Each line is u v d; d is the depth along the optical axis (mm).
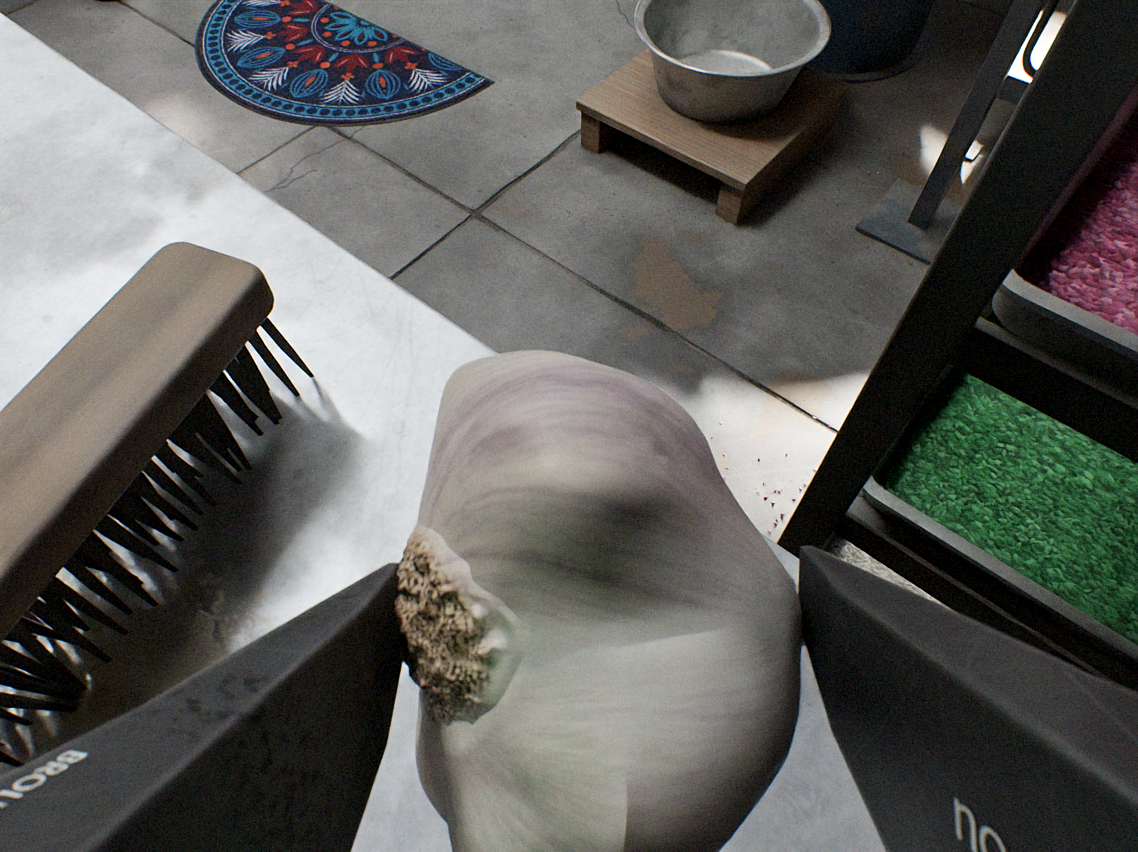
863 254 1420
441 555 86
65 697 220
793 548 495
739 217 1455
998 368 324
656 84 1540
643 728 74
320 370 290
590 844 72
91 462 201
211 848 56
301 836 69
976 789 60
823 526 454
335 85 1740
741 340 1313
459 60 1795
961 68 1735
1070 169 233
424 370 289
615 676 77
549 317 1350
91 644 220
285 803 66
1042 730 52
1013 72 1411
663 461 81
